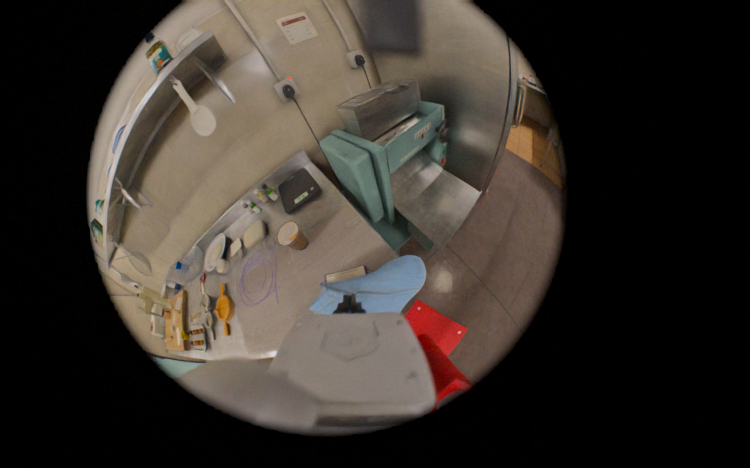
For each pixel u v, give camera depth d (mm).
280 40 360
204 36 126
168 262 602
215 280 480
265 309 318
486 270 535
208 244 690
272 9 240
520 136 734
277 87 462
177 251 617
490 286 446
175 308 400
